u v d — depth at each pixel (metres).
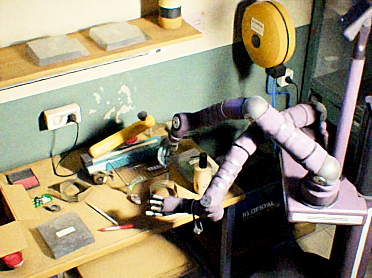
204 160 2.476
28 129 2.642
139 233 2.368
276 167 3.151
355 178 2.439
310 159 2.132
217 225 3.300
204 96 3.099
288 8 3.094
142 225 2.406
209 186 2.173
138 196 2.555
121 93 2.809
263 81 3.274
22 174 2.663
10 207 2.262
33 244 2.309
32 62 2.279
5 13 2.320
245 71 3.163
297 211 2.284
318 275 2.983
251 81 3.225
